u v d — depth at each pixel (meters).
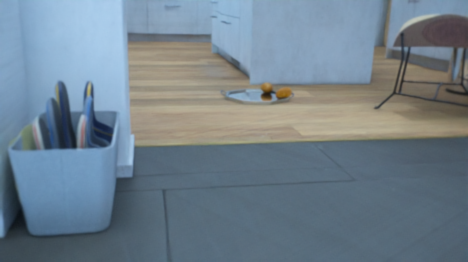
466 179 1.488
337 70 3.100
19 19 1.218
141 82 2.967
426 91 2.978
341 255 1.015
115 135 1.104
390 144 1.832
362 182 1.435
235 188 1.358
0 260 0.954
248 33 3.017
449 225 1.171
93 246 1.018
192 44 5.487
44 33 1.262
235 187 1.365
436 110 2.447
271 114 2.246
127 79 1.530
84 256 0.978
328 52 3.052
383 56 4.882
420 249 1.051
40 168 0.991
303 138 1.870
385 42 5.998
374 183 1.430
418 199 1.322
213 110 2.288
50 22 1.257
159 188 1.338
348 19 3.016
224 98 2.570
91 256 0.979
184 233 1.089
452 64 2.924
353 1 2.989
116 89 1.341
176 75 3.274
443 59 3.830
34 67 1.281
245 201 1.272
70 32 1.274
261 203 1.263
